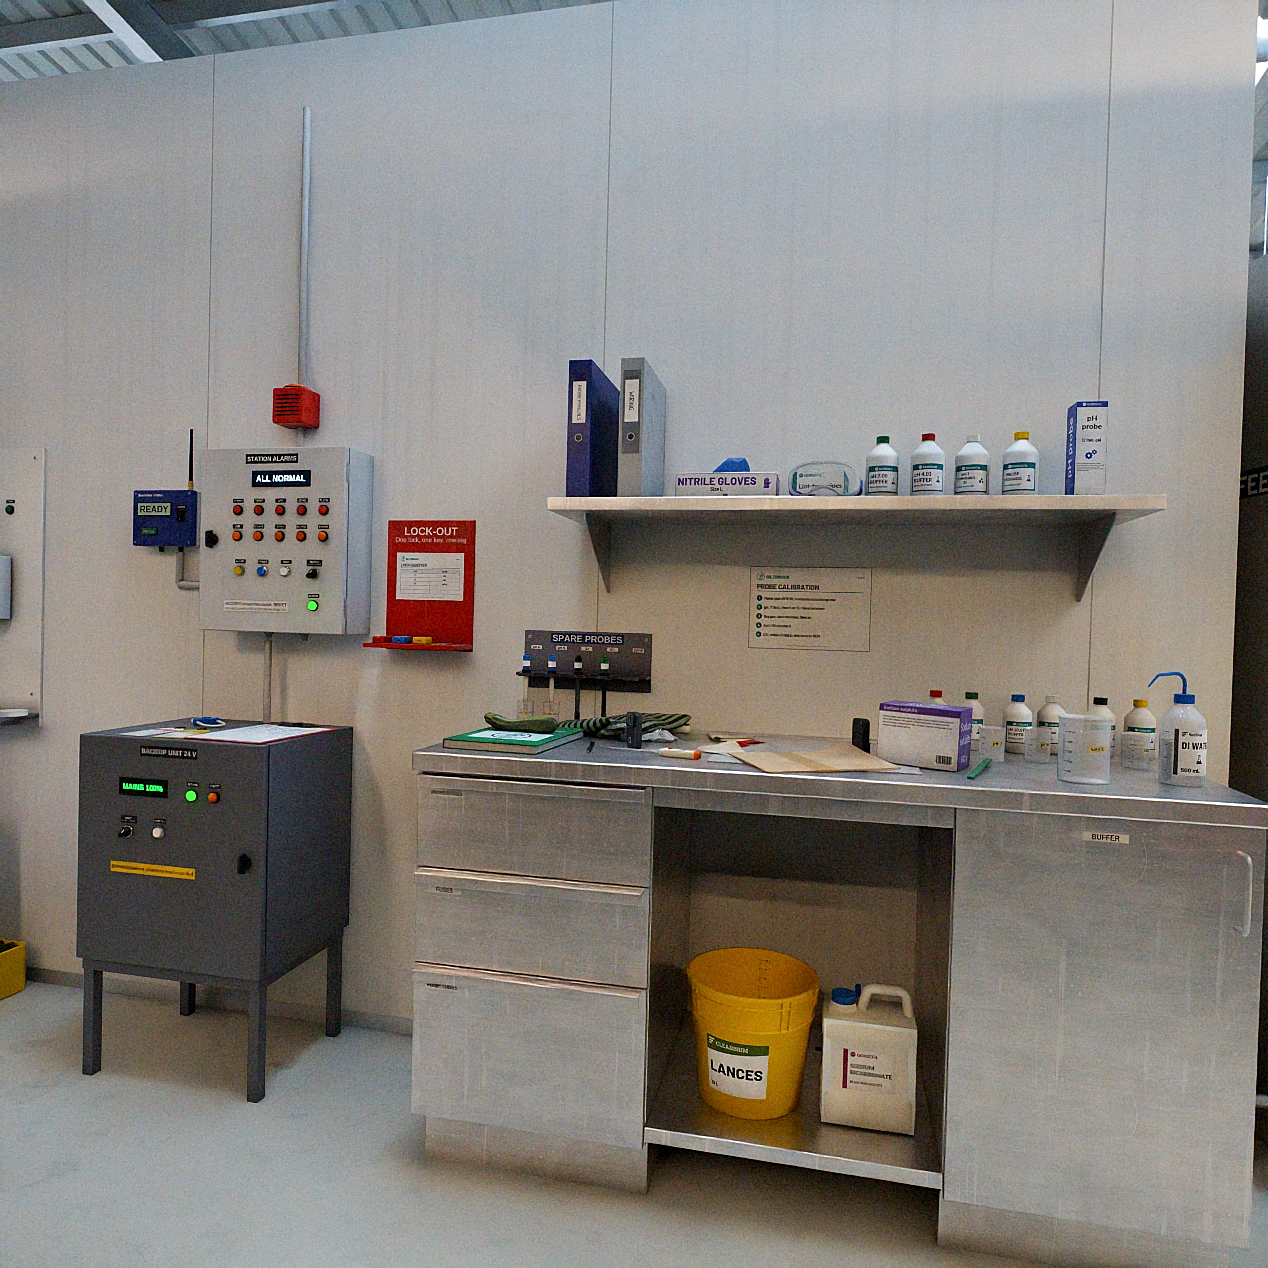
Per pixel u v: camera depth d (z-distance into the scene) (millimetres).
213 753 2083
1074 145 2050
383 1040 2410
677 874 2043
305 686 2508
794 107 2189
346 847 2427
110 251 2636
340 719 2485
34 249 2696
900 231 2137
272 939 2108
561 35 2319
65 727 2691
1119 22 2026
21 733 2727
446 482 2406
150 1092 2121
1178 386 2008
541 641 2345
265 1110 2058
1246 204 1973
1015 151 2078
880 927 2166
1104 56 2034
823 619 2186
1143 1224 1524
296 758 2182
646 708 2290
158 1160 1862
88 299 2655
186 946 2106
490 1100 1789
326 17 5709
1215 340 1990
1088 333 2048
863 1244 1665
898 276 2139
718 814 2252
